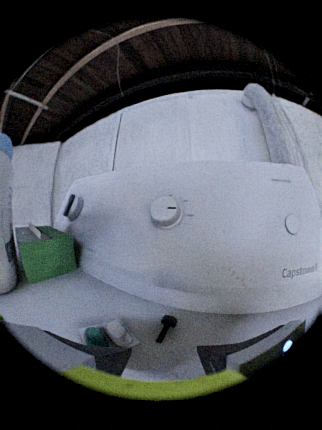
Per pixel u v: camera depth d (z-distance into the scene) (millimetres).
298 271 82
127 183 260
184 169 223
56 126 1025
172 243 174
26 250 112
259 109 315
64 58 212
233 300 110
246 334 60
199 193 192
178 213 176
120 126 780
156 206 183
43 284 119
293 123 332
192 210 184
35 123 789
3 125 373
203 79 556
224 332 74
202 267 145
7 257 76
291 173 138
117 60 403
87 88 620
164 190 218
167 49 331
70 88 549
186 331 87
